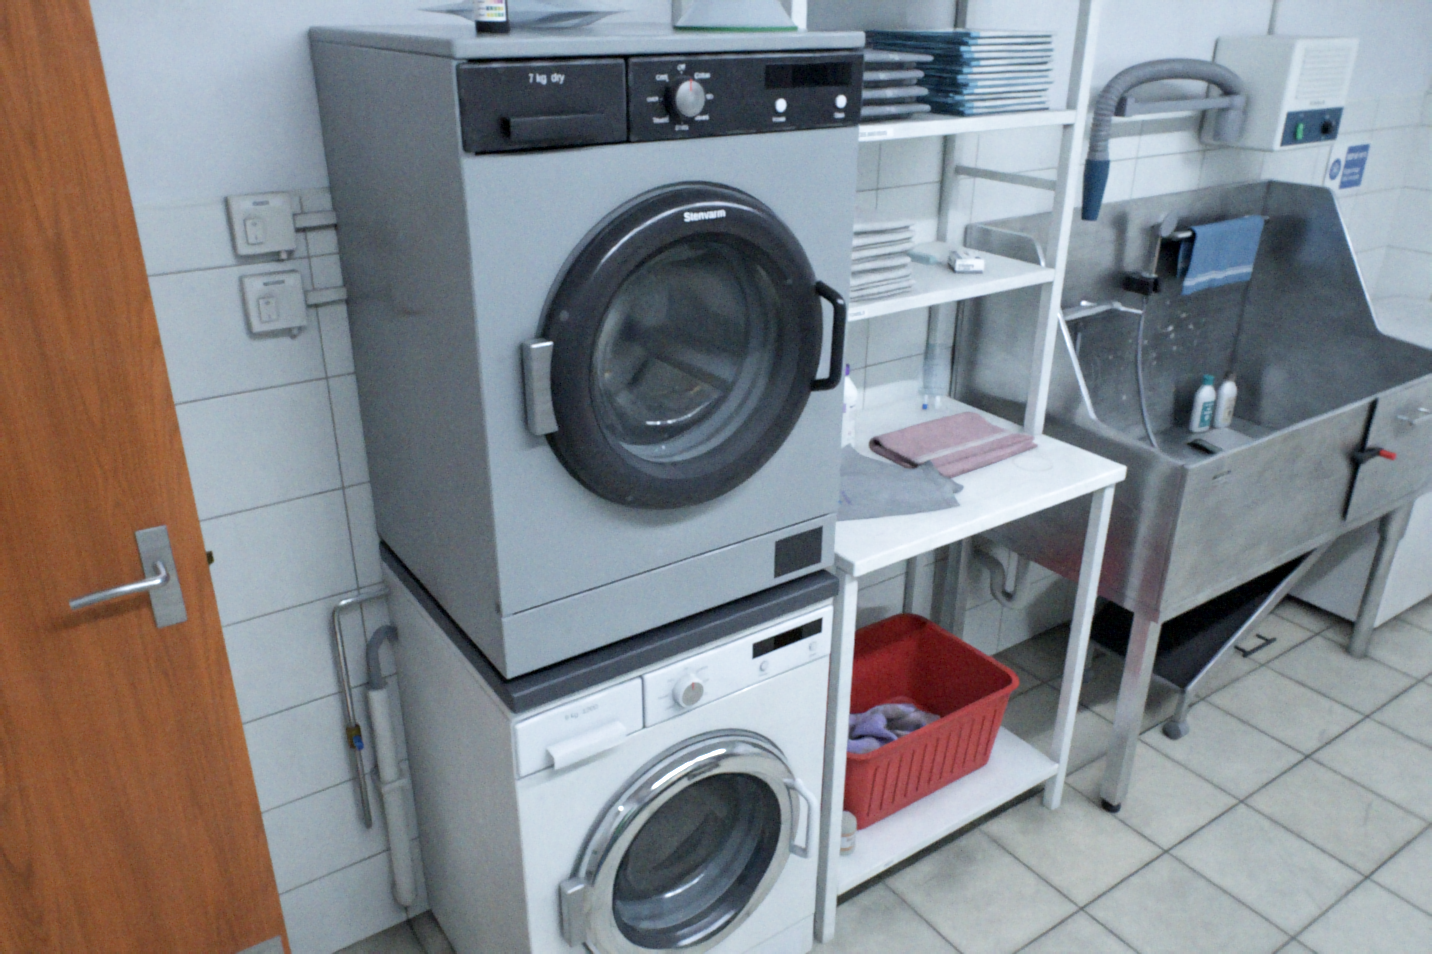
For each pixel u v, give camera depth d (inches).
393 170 55.89
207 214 62.95
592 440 55.10
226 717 67.42
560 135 49.23
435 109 49.36
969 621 121.00
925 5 87.76
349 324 69.41
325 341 69.39
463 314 52.34
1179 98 110.53
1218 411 129.07
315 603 75.20
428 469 62.61
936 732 91.39
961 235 99.23
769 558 68.17
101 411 57.49
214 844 69.99
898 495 81.87
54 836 63.98
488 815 68.83
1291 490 96.98
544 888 66.70
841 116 59.21
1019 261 89.72
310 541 73.43
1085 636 94.39
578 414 54.09
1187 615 114.31
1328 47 106.90
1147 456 88.39
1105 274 111.96
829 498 69.31
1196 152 115.29
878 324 97.07
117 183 54.29
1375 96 131.96
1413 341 126.48
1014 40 77.53
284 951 75.89
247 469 69.34
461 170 48.49
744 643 69.18
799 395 62.22
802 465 66.91
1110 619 117.64
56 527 58.22
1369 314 117.77
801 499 67.88
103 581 60.54
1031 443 90.53
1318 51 106.33
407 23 65.63
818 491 68.51
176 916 70.26
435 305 55.31
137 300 56.61
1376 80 130.98
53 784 62.89
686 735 69.26
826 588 71.23
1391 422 103.06
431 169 51.47
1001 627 125.08
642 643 64.32
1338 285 119.77
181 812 67.95
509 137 48.96
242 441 68.55
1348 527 106.99
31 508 57.23
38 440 56.30
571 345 52.60
